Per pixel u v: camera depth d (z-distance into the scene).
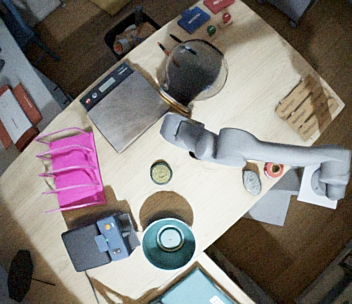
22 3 1.644
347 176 0.457
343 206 1.712
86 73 1.863
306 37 1.893
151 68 0.913
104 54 1.882
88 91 0.904
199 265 0.822
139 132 0.834
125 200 0.853
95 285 0.813
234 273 1.532
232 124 0.883
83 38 1.905
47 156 0.875
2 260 0.820
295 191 0.991
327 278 1.555
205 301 0.762
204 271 0.819
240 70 0.909
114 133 0.834
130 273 0.820
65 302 0.801
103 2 1.915
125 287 0.812
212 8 0.925
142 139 0.879
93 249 0.708
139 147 0.876
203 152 0.557
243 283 1.396
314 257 1.666
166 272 0.820
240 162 0.494
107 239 0.715
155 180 0.845
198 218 0.843
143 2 1.943
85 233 0.715
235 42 0.925
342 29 1.910
